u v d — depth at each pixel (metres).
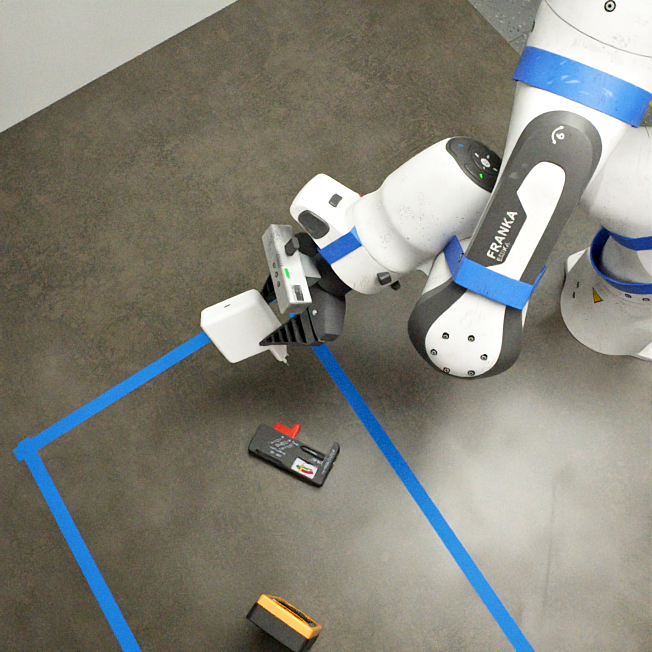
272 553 1.013
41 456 1.071
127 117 1.251
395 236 0.715
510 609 0.976
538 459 1.037
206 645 0.979
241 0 1.319
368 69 1.259
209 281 1.147
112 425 1.081
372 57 1.267
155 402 1.089
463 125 1.216
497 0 2.367
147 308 1.137
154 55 1.289
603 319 1.019
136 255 1.167
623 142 0.759
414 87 1.244
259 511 1.032
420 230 0.699
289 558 1.010
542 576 0.987
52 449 1.073
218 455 1.060
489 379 1.077
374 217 0.725
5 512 1.047
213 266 1.155
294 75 1.262
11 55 1.143
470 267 0.628
